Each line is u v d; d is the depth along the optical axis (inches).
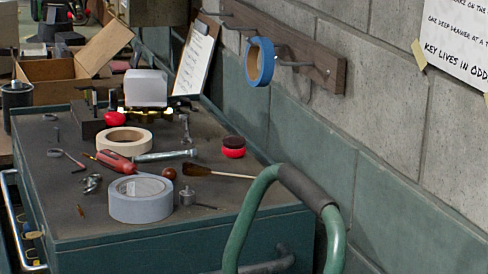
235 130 66.45
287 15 61.89
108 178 54.88
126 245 46.96
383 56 49.70
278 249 53.30
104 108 68.88
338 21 54.94
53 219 47.92
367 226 53.40
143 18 80.59
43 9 108.74
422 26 45.07
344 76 53.66
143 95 64.77
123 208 48.47
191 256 49.95
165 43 93.24
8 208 55.45
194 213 51.39
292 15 61.08
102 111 68.07
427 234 47.03
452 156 44.16
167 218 50.19
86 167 56.19
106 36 86.72
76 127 63.22
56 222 47.61
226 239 51.15
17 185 63.34
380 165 51.41
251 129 70.69
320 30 57.02
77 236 46.31
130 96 64.43
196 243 49.88
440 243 45.91
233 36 72.76
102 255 46.20
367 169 52.71
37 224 52.38
